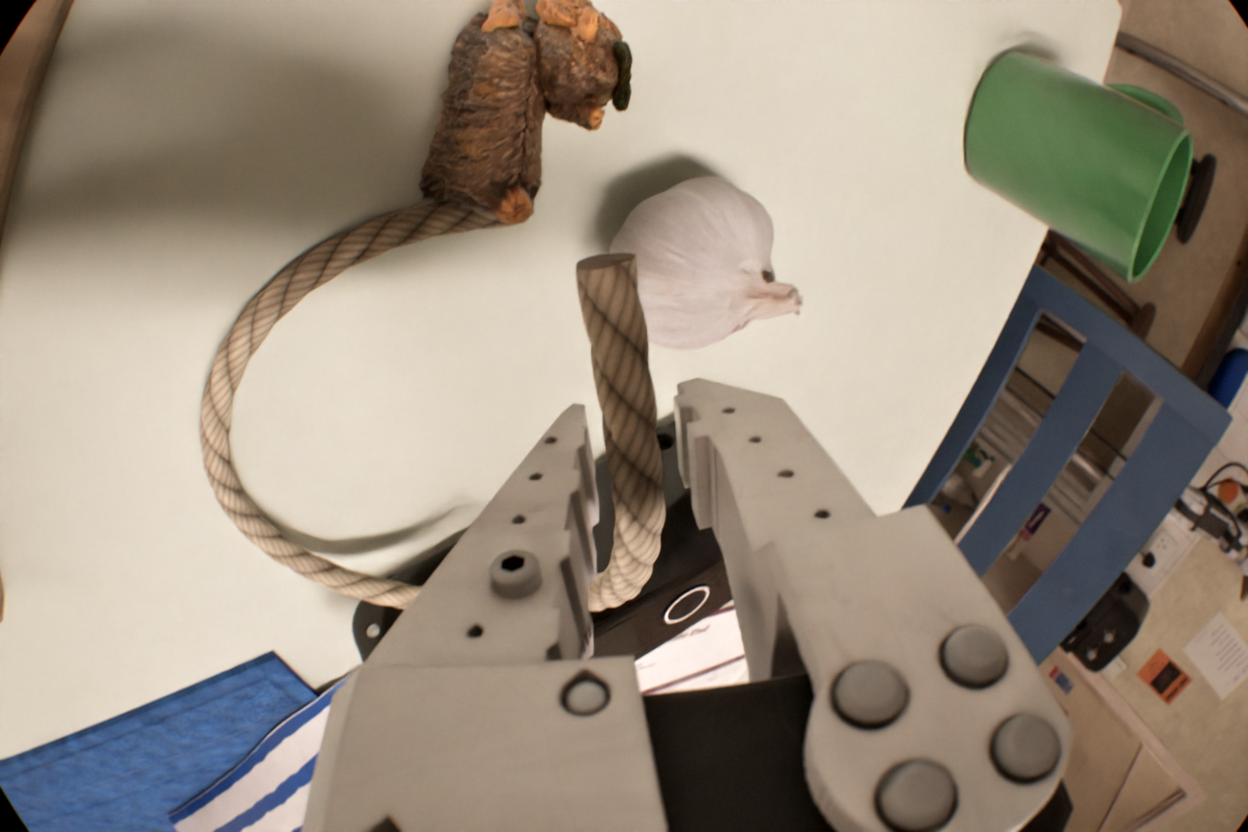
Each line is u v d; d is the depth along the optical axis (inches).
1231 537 37.64
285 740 9.08
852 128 8.23
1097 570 22.04
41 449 4.56
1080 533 22.78
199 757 8.54
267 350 5.77
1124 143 7.06
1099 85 7.65
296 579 7.79
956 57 8.35
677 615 8.68
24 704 5.70
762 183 8.03
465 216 5.84
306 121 4.65
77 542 5.36
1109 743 108.53
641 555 4.58
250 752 9.25
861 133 8.38
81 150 3.45
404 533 8.44
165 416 5.41
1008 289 14.71
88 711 6.64
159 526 6.03
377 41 4.54
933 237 11.12
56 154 3.29
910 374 14.06
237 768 9.15
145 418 5.27
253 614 7.69
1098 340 20.38
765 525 3.01
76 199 3.66
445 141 5.30
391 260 6.01
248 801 8.87
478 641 2.60
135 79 3.43
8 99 2.43
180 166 4.17
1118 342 19.72
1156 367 18.58
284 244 5.24
